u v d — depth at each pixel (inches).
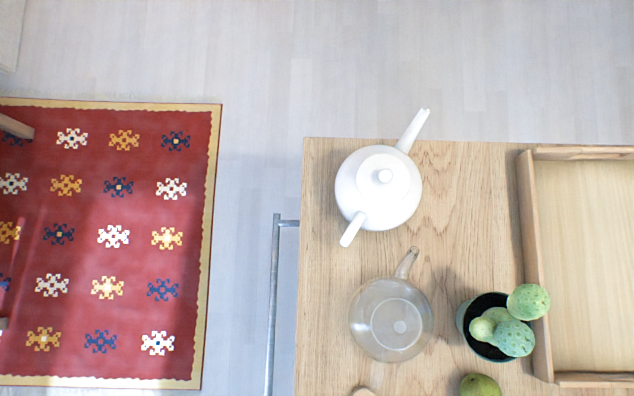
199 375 57.69
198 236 61.05
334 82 65.52
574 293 24.94
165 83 65.45
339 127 64.23
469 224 25.97
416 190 22.79
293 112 64.64
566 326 24.60
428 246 25.73
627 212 25.80
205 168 62.84
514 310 19.72
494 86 65.47
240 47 66.54
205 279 59.98
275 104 64.87
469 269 25.49
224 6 67.80
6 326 58.46
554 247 25.42
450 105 64.90
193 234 61.10
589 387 24.31
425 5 67.90
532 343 18.06
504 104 64.95
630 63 66.14
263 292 59.88
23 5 66.97
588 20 67.44
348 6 67.84
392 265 25.52
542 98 65.13
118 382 57.50
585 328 24.59
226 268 60.46
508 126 64.32
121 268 60.22
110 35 66.85
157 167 62.84
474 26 67.26
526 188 25.09
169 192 62.18
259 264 60.58
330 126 64.26
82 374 57.69
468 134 64.08
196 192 62.19
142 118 64.22
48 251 60.62
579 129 64.25
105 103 64.63
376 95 65.16
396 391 24.25
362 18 67.47
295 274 60.34
